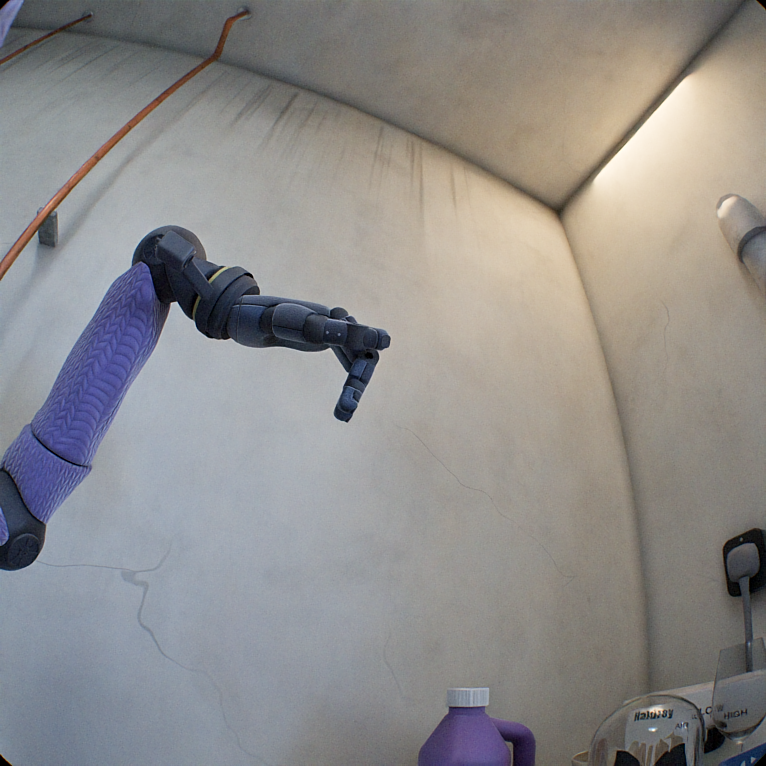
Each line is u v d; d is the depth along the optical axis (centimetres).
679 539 81.9
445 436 82.5
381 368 84.0
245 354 72.9
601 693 67.0
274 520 61.5
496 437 88.0
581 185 154.0
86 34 104.5
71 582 44.1
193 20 108.5
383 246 102.8
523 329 110.6
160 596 49.0
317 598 58.2
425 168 133.6
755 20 72.4
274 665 50.6
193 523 56.0
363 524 67.0
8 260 51.5
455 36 114.5
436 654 60.4
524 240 137.0
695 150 101.2
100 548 48.3
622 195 130.7
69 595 43.1
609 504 93.4
